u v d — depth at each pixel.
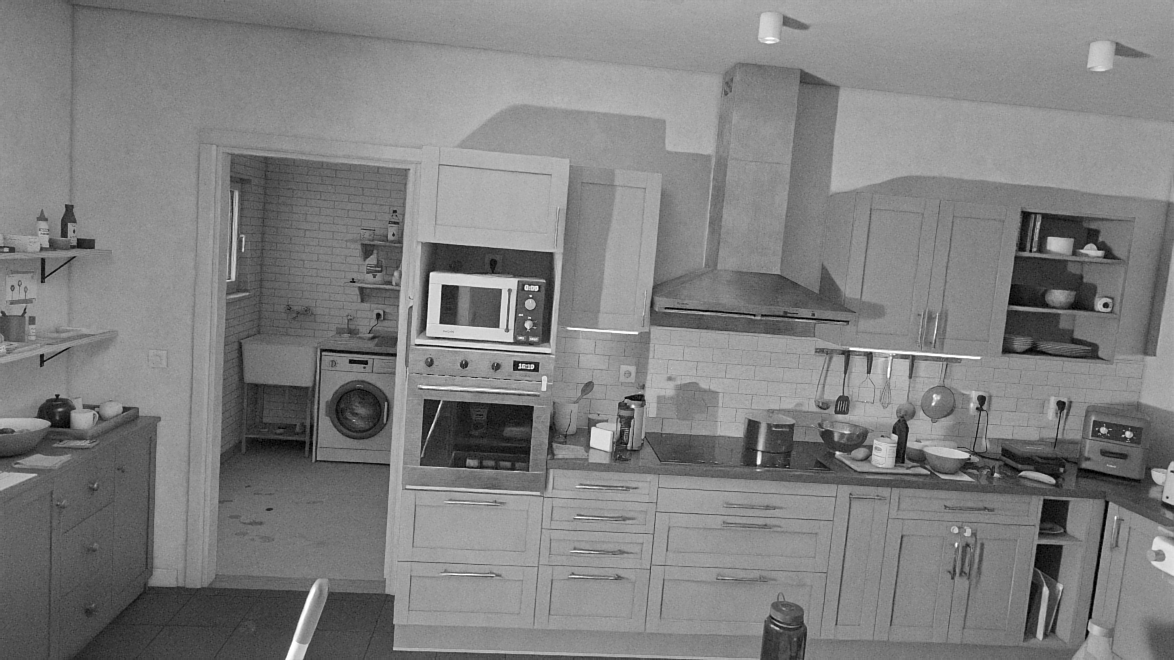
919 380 4.087
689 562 3.455
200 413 3.767
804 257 3.971
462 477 3.297
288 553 4.340
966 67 3.338
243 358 5.964
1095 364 4.167
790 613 1.618
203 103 3.634
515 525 3.373
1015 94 3.757
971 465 3.810
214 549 3.943
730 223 3.643
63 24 3.476
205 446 3.792
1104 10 2.512
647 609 3.460
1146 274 4.148
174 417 3.774
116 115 3.606
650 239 3.557
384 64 3.687
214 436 3.828
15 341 3.116
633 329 3.595
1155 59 3.003
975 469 3.689
